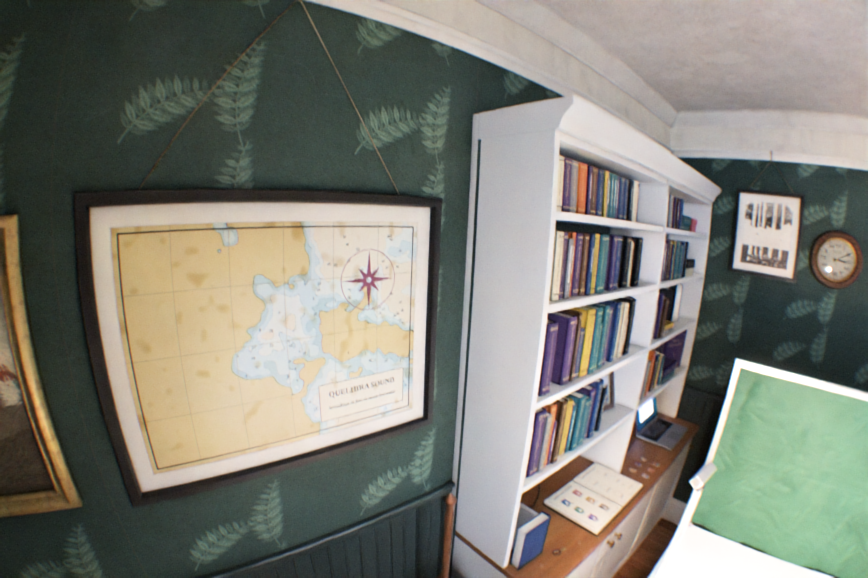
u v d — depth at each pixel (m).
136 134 0.565
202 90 0.625
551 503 1.475
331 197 0.835
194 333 0.710
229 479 0.784
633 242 1.323
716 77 1.378
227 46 0.629
